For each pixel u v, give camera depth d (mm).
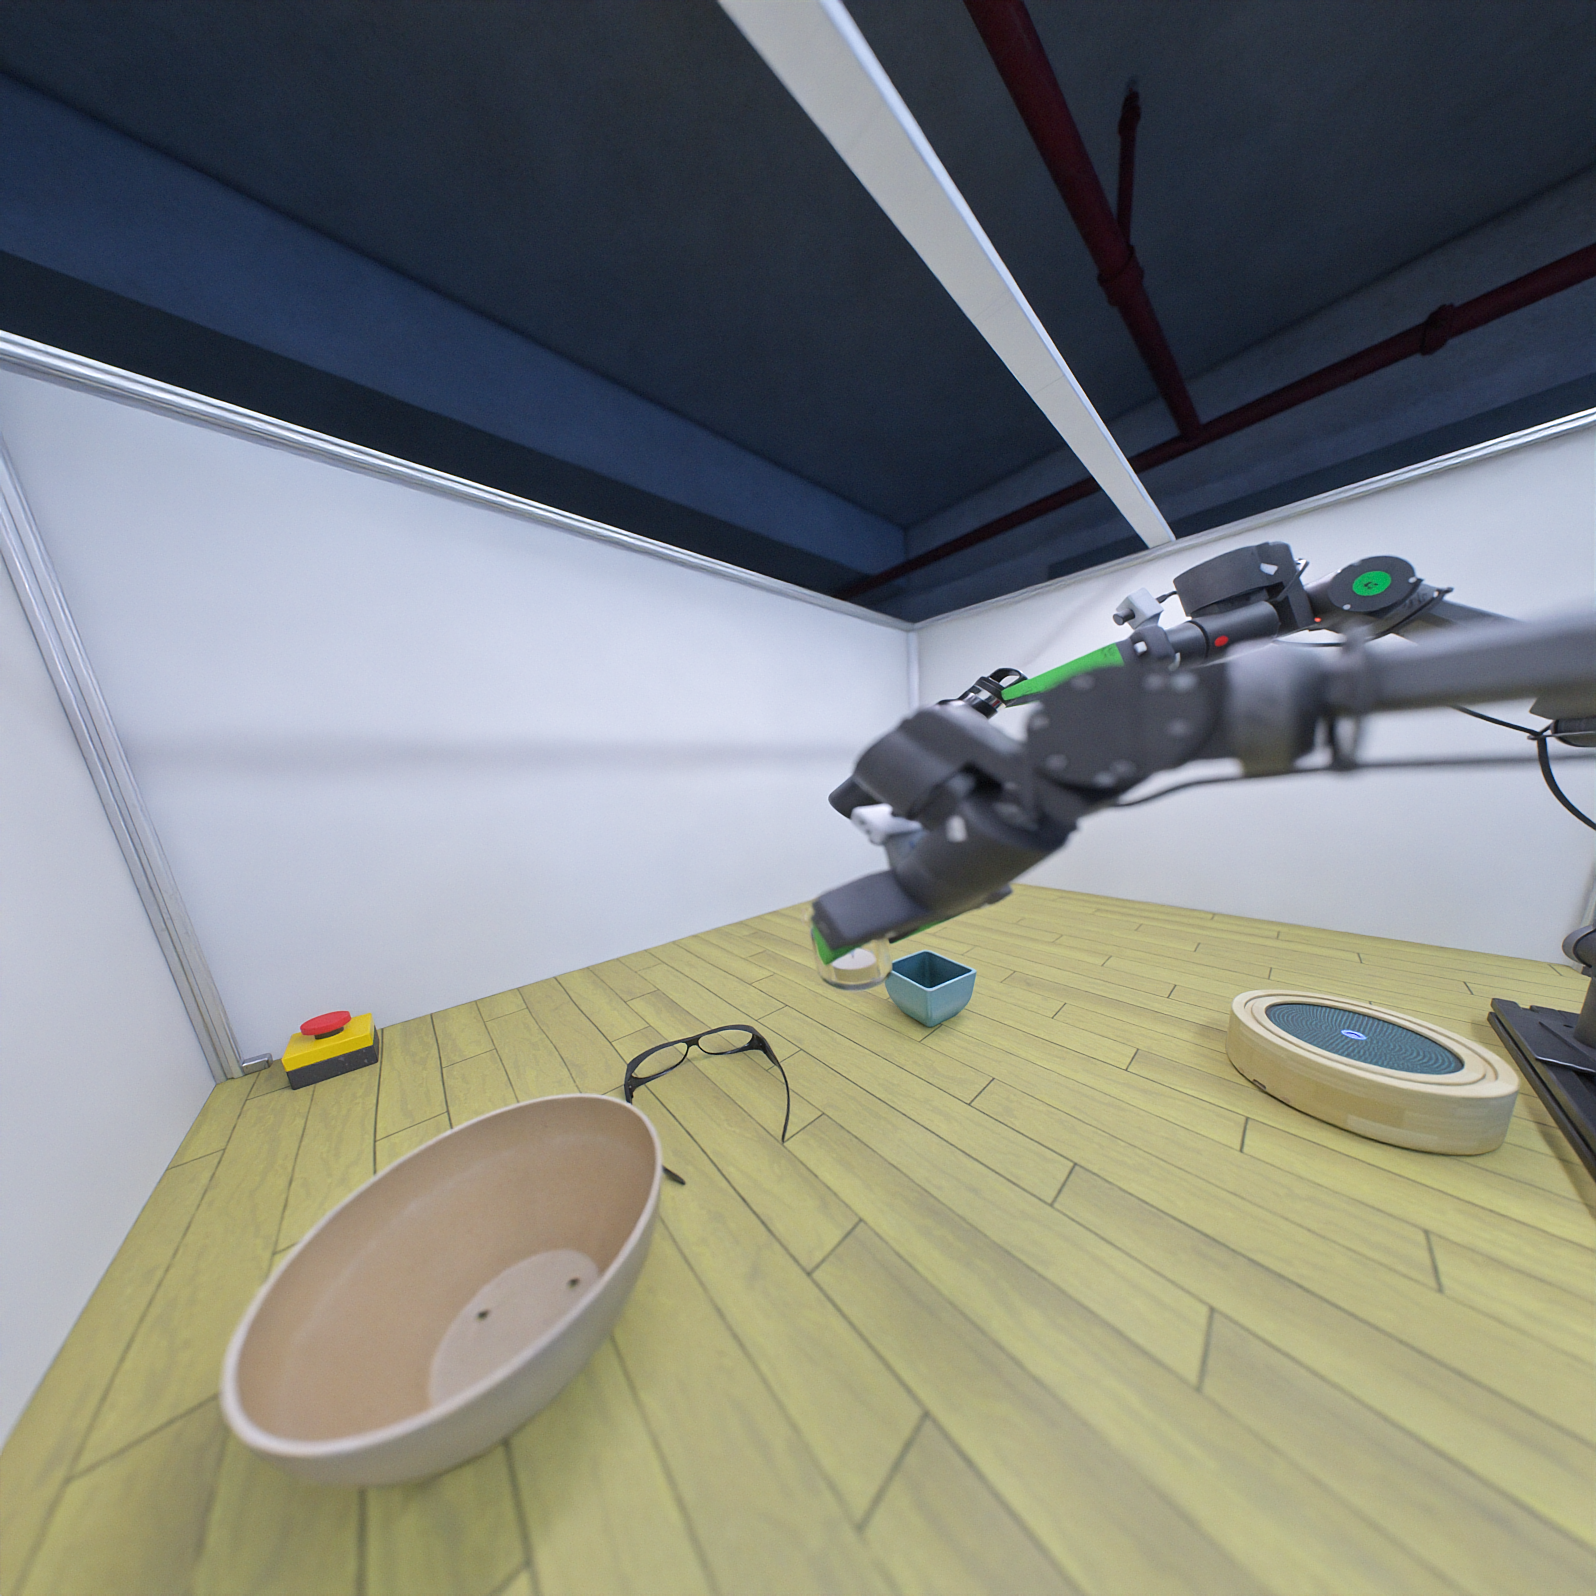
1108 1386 234
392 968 614
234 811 509
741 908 998
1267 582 388
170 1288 299
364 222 1313
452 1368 249
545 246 1390
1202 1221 315
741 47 1025
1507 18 1029
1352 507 708
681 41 1013
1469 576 647
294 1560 191
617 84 1072
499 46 1010
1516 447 600
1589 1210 311
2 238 1035
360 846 581
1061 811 182
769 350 1763
